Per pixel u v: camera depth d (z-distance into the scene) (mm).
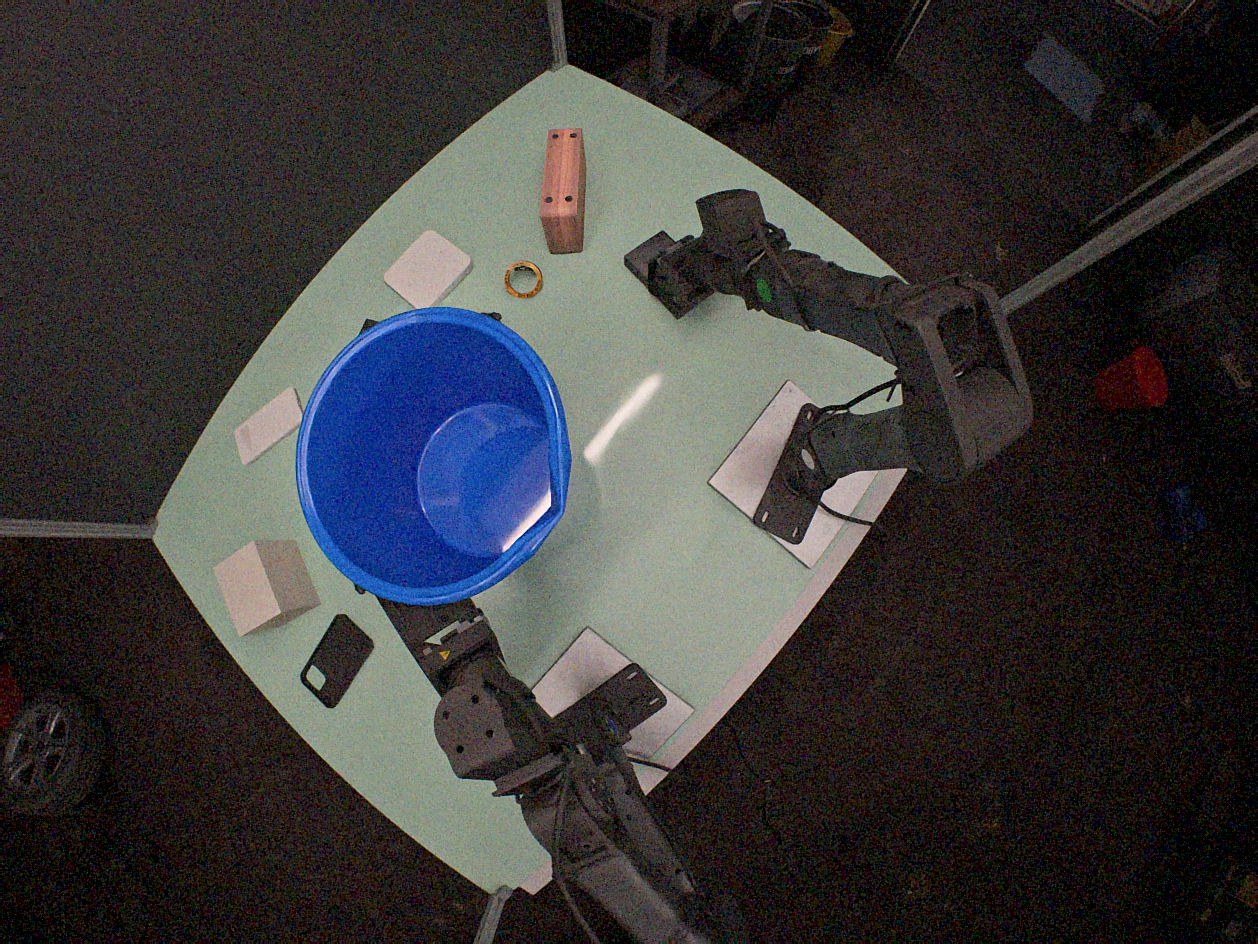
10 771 1014
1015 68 1941
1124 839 1426
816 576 682
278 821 1431
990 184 1798
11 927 1171
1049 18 2062
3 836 1292
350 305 717
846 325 368
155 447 598
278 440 682
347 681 646
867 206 1750
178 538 668
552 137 628
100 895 1294
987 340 299
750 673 666
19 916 1221
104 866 1325
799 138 1785
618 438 697
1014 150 1839
